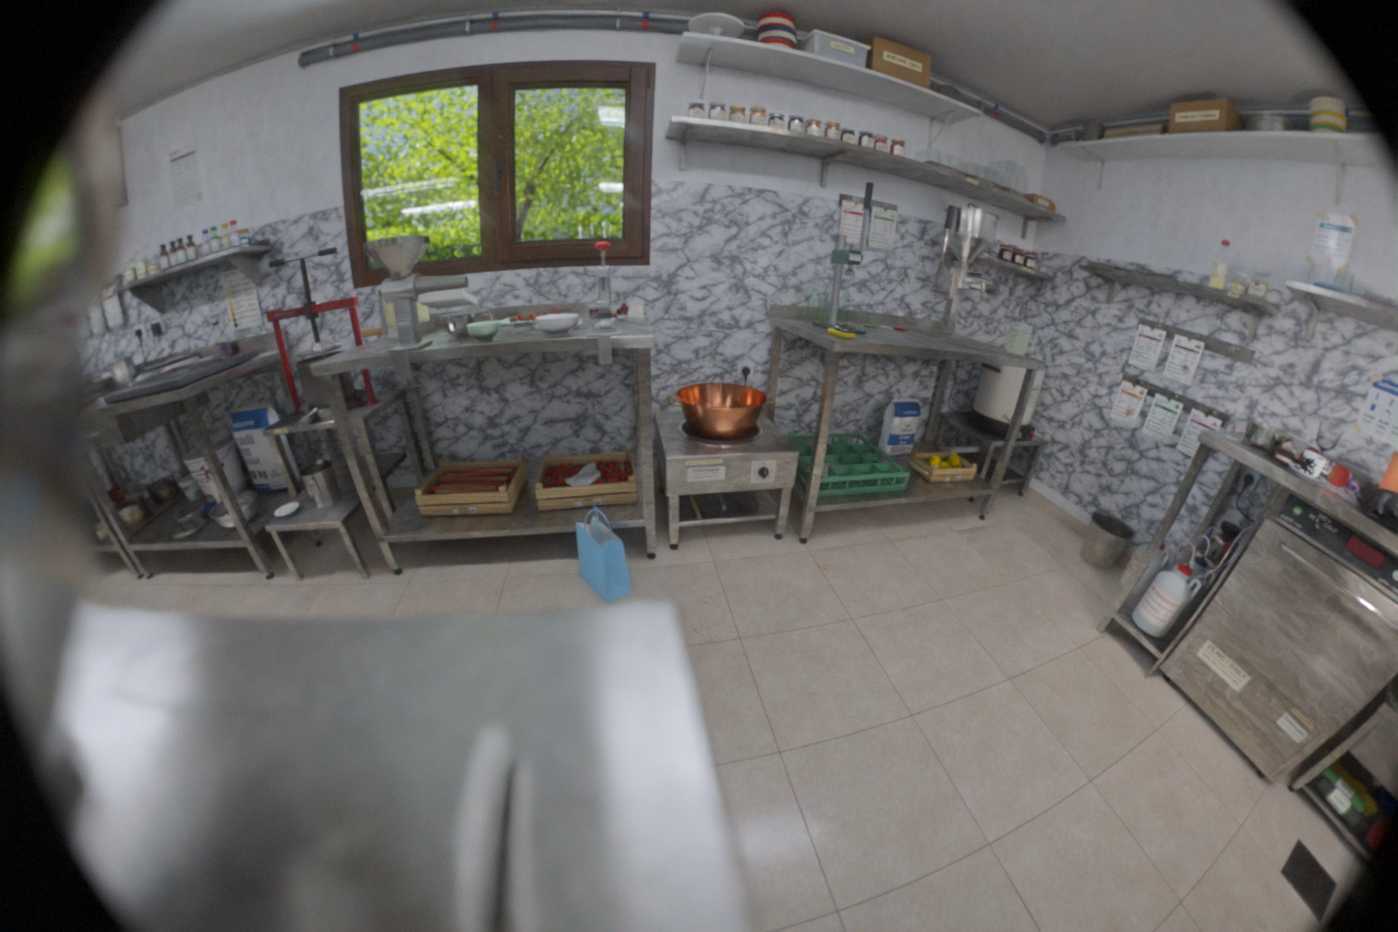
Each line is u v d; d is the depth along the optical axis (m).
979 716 1.069
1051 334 2.051
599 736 0.184
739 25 1.151
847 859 0.745
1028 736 0.987
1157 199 1.246
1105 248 1.595
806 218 1.777
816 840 0.789
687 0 1.119
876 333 1.693
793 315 1.980
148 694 0.127
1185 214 1.141
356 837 0.100
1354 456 0.656
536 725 0.185
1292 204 0.690
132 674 0.131
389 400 1.556
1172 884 0.514
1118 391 1.689
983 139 1.686
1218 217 1.002
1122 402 1.650
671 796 0.160
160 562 1.218
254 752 0.112
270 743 0.118
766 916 0.639
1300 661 0.595
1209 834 0.581
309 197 1.188
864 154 1.488
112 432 0.798
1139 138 1.089
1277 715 0.637
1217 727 0.858
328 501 1.335
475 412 1.878
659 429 1.797
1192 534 1.345
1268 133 0.597
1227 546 1.038
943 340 1.779
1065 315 1.933
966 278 1.713
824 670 1.247
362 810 0.109
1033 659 1.247
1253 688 0.733
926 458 2.283
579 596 1.483
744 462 1.632
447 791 0.126
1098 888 0.573
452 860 0.103
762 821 0.833
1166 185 1.180
